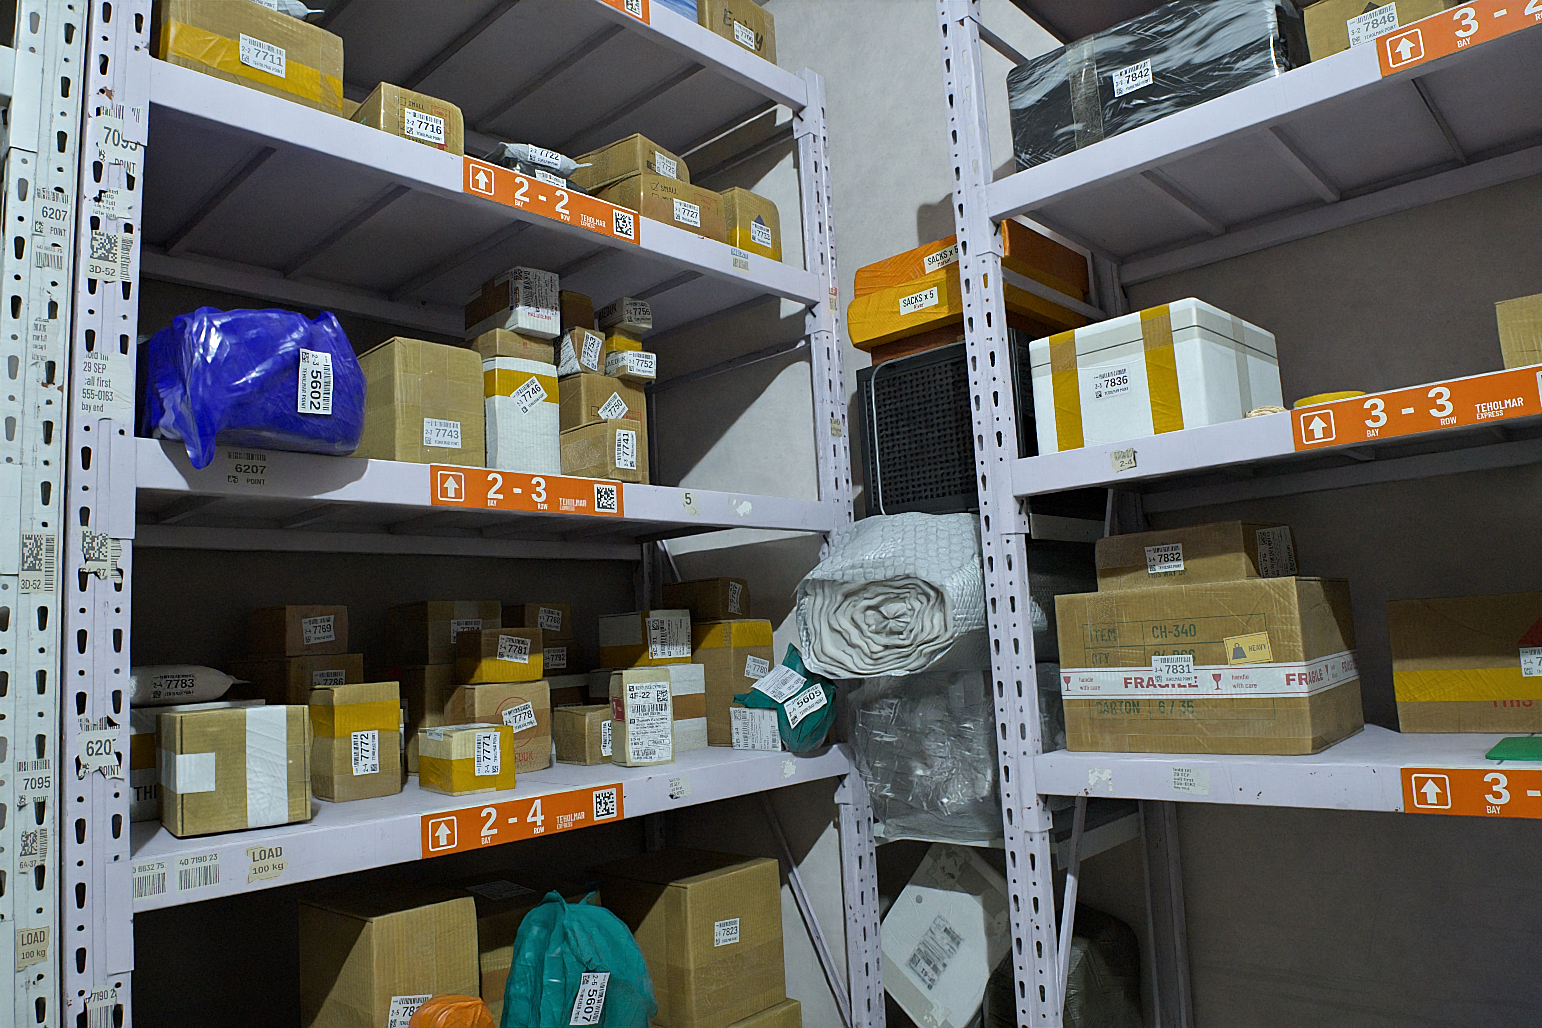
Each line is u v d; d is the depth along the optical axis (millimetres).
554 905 1480
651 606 2423
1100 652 1551
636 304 1850
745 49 2069
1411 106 1447
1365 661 1719
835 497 1983
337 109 1383
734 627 1973
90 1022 1008
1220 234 1873
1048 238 1965
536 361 1709
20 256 1271
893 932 2042
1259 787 1325
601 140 2275
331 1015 1354
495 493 1431
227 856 1125
